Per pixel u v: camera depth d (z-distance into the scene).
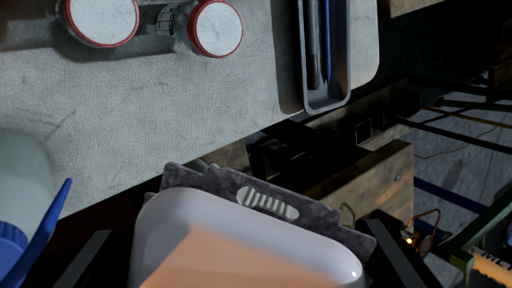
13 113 0.301
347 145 0.638
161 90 0.367
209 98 0.400
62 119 0.323
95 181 0.355
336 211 0.091
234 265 0.086
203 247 0.086
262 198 0.114
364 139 1.573
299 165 0.635
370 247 0.093
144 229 0.088
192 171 0.095
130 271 0.096
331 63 0.484
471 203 0.989
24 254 0.151
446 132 1.384
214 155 1.024
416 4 0.767
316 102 0.481
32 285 0.688
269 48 0.427
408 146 0.548
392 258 0.091
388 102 1.731
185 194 0.087
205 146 0.414
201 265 0.088
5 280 0.146
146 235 0.088
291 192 0.092
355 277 0.084
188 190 0.088
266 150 1.334
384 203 0.551
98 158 0.350
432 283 0.087
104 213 0.803
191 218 0.084
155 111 0.370
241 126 0.435
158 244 0.088
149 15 0.340
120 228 0.757
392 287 0.084
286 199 0.093
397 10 0.738
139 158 0.374
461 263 0.722
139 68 0.349
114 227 0.750
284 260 0.083
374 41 0.525
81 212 0.820
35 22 0.292
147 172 0.383
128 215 0.783
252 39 0.410
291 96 0.466
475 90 1.502
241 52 0.407
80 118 0.331
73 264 0.090
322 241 0.086
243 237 0.083
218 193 0.096
